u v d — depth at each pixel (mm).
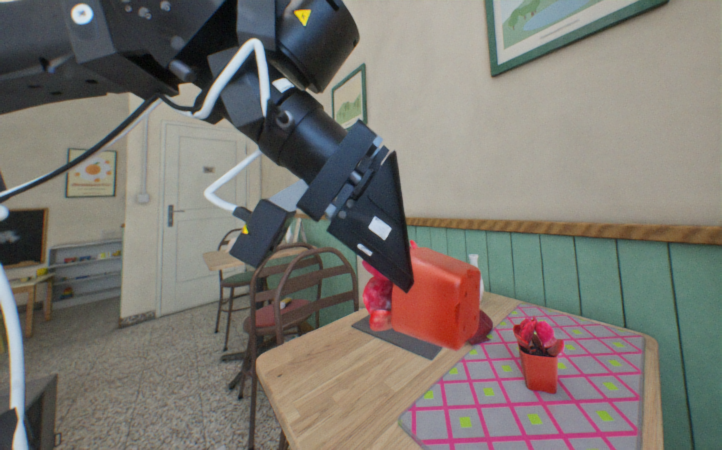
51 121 3327
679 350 550
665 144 580
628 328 612
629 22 630
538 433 345
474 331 200
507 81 865
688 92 555
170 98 205
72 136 3439
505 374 459
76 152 3445
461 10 1014
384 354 545
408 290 192
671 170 572
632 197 620
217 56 177
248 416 1349
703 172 537
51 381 952
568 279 709
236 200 3265
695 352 533
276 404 429
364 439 355
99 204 3555
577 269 697
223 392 1535
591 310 668
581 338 553
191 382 1641
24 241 3101
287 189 193
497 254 868
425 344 565
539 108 786
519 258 812
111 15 167
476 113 954
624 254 620
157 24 162
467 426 361
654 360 476
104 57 165
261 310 1504
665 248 568
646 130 604
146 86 196
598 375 443
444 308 179
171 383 1643
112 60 169
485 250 903
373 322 214
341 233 183
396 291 201
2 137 3063
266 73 172
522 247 805
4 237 3008
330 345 591
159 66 200
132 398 1532
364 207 189
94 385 1669
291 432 373
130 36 167
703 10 541
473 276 197
